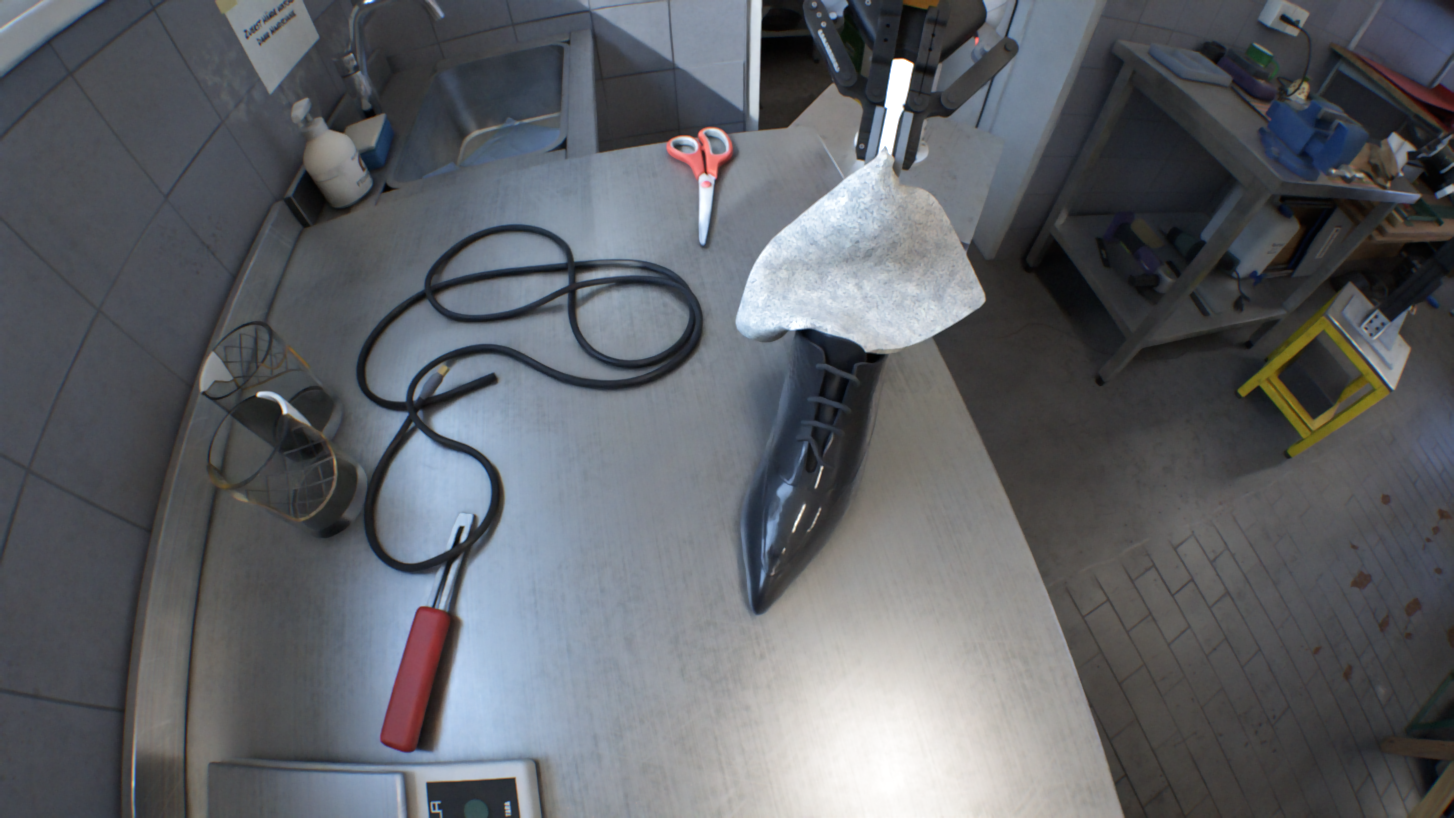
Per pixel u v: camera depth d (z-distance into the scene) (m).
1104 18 1.012
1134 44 1.052
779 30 2.358
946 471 0.394
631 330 0.459
